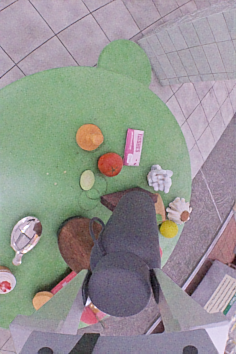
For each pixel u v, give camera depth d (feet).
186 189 2.671
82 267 1.258
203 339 0.218
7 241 1.405
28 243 1.426
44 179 1.492
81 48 3.610
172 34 3.567
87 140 1.568
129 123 1.846
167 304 0.367
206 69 3.779
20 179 1.376
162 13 4.503
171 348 0.208
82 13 3.371
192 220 7.802
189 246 8.262
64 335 0.232
